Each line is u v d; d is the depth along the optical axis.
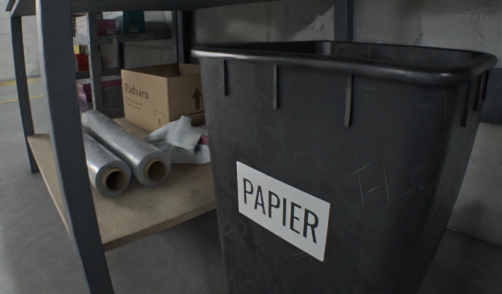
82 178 0.399
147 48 1.776
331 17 0.850
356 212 0.236
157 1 0.863
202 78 0.386
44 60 0.349
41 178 1.012
